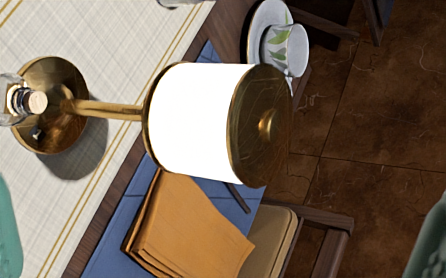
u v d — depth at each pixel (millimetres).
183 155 323
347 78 1610
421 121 1395
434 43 1548
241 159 299
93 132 508
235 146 294
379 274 1181
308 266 1273
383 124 1444
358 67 1619
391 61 1577
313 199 1390
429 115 1395
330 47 1728
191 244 647
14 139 425
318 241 1305
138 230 566
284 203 964
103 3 499
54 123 439
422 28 1608
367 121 1475
